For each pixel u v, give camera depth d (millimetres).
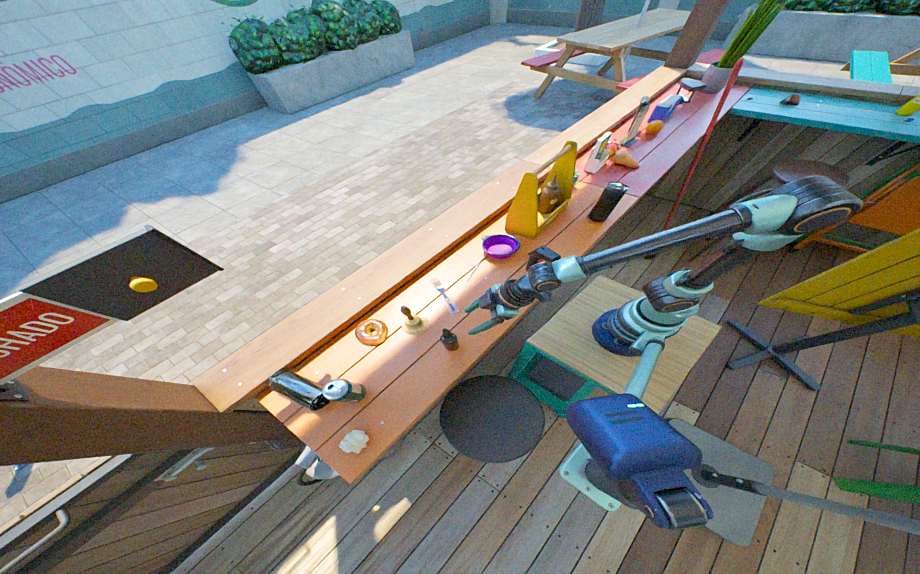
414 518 1314
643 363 489
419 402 732
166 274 455
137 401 558
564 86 3993
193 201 2909
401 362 798
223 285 2222
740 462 1303
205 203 2876
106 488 710
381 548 1260
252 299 2122
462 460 1436
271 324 1988
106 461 659
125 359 1894
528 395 920
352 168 3091
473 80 4320
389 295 955
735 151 1945
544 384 1394
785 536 1203
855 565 1145
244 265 2333
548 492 1340
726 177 2101
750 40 1436
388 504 1350
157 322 2053
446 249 997
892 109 1412
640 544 1216
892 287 1085
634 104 1507
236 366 770
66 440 480
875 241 1942
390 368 790
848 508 771
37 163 3110
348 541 1280
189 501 1017
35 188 3202
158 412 577
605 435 202
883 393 1496
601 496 285
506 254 949
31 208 3017
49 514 609
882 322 1159
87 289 397
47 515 608
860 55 2941
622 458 184
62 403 447
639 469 188
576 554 1210
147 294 454
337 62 3988
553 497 1328
